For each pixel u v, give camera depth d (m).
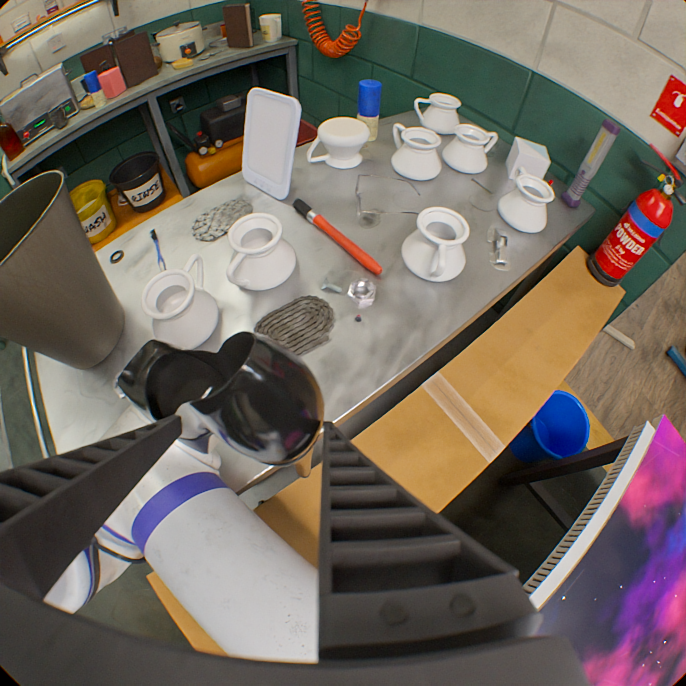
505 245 0.666
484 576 0.058
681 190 0.531
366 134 0.720
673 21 0.284
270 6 1.273
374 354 0.561
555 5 0.487
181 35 1.103
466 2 0.660
